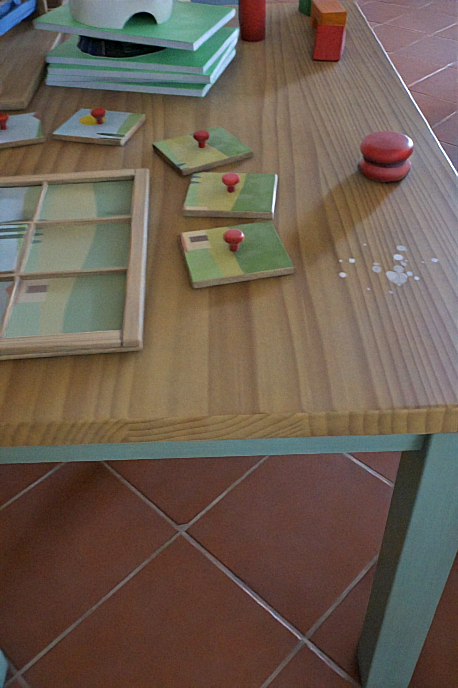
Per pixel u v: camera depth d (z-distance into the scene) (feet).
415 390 1.508
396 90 2.858
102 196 2.191
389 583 2.237
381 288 1.800
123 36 2.799
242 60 3.197
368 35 3.431
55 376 1.575
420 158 2.372
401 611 2.317
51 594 3.186
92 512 3.529
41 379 1.569
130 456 1.774
